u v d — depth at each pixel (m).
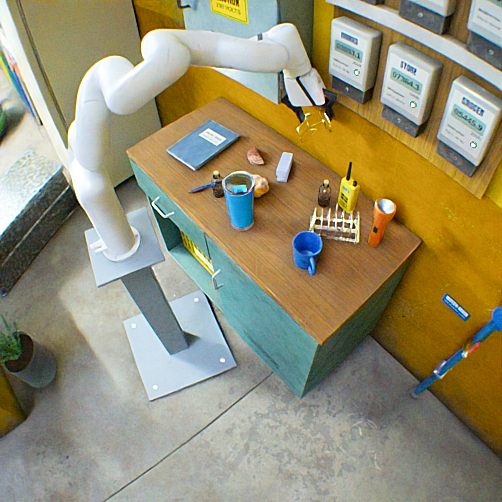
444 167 0.932
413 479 1.449
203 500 1.481
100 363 1.856
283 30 0.865
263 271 1.164
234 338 1.900
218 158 1.428
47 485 1.499
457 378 1.427
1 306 2.057
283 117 1.404
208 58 0.811
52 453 1.594
